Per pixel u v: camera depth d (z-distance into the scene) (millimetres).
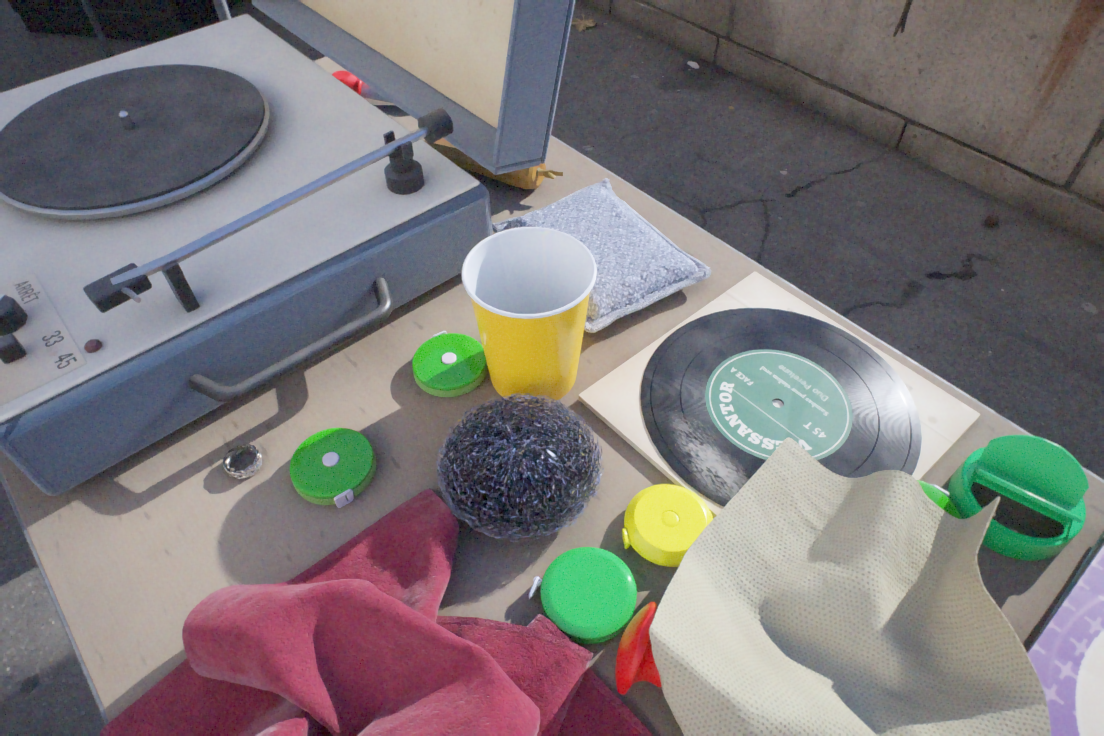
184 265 453
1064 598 366
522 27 448
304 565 401
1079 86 1556
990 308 1545
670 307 531
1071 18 1505
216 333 428
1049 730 312
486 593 389
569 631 364
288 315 456
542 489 392
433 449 451
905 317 1529
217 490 433
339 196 498
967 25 1664
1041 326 1509
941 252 1665
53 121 542
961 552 368
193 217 485
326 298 469
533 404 430
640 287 517
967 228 1721
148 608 385
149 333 414
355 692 337
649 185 1842
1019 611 380
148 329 416
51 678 1058
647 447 444
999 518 416
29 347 408
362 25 642
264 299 440
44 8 2376
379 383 486
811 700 332
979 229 1719
